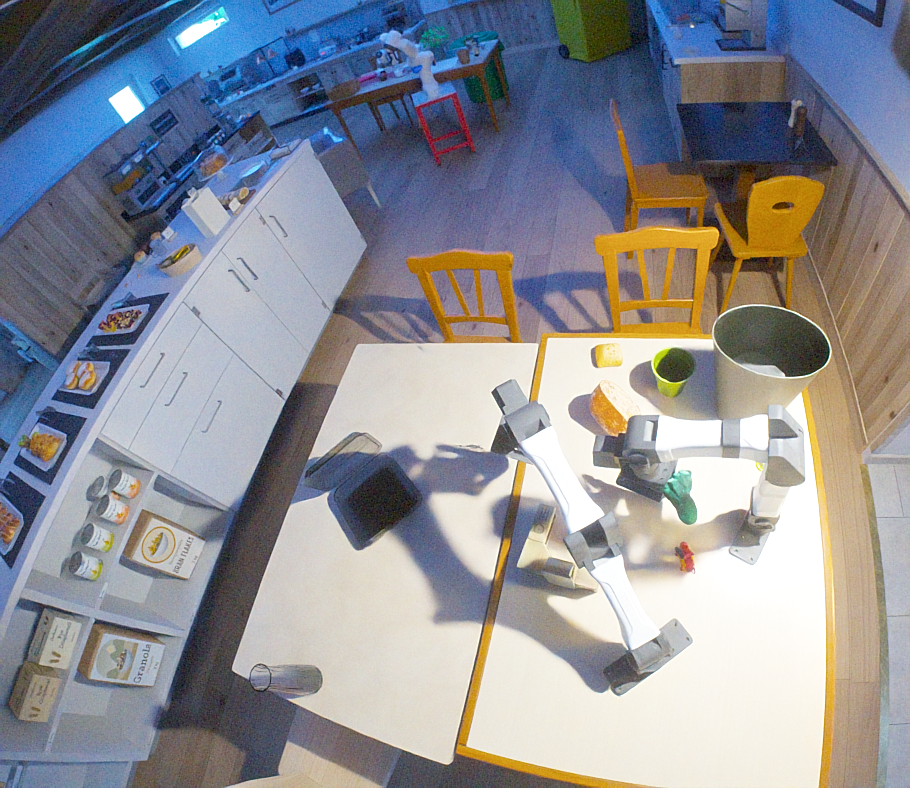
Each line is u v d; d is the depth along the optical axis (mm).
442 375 1452
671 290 2329
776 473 599
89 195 3292
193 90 4196
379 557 1140
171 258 1934
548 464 736
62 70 3829
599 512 691
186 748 1528
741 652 752
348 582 1119
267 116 6766
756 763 610
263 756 1461
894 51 145
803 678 674
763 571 832
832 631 704
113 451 1655
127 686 1665
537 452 748
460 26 5555
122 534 1571
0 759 924
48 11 1541
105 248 3530
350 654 997
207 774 1437
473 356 1461
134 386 1631
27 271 2828
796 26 1744
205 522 2159
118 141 3475
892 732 913
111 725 1530
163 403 1771
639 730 725
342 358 2762
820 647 696
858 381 1554
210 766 1460
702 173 2816
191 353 1915
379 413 1435
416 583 1071
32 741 1039
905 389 1189
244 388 2241
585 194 3065
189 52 6358
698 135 1893
